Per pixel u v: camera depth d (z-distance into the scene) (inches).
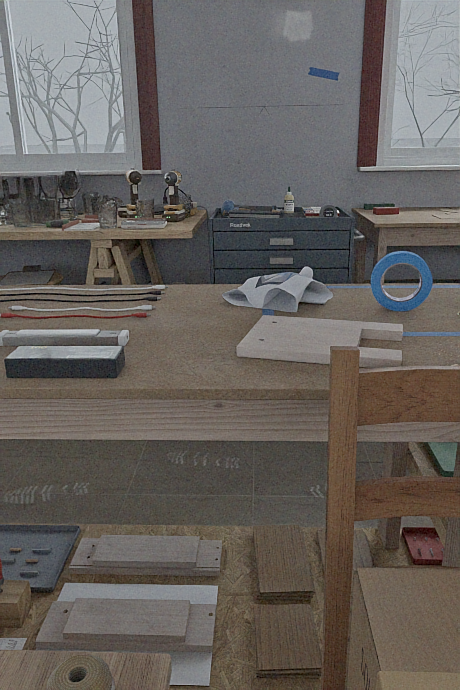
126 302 50.51
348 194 120.49
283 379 33.45
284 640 47.88
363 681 23.43
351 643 26.42
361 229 116.10
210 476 85.67
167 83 115.02
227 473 86.38
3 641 49.37
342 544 29.96
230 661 47.13
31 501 80.33
